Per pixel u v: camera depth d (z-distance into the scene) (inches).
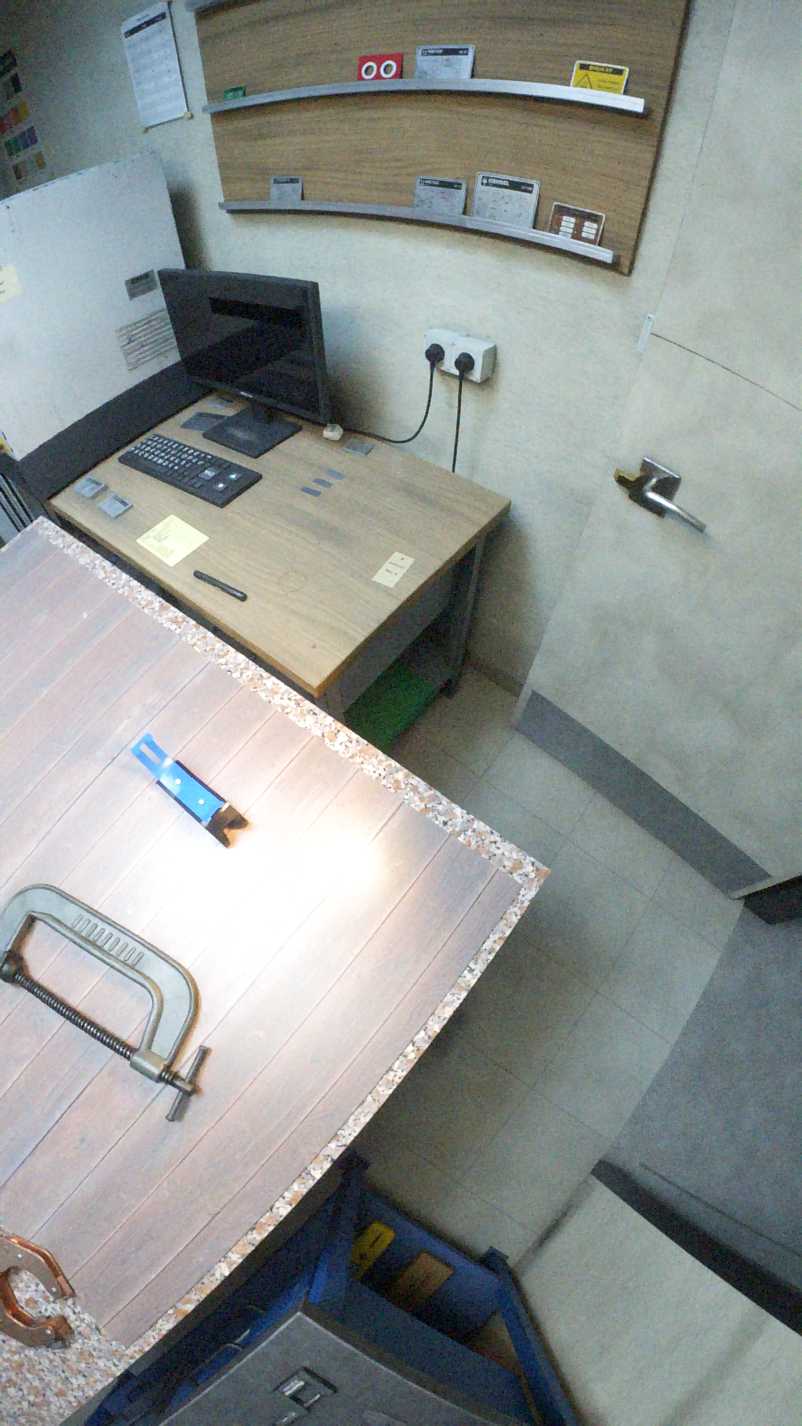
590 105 15.02
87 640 35.17
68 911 26.23
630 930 55.50
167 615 35.96
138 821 29.18
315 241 33.53
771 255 14.75
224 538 40.57
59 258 28.88
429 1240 36.71
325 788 29.90
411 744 66.27
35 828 29.01
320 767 30.46
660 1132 45.27
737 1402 11.32
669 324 21.42
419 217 26.16
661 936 54.96
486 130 19.25
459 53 15.04
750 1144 43.23
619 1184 38.14
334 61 18.02
